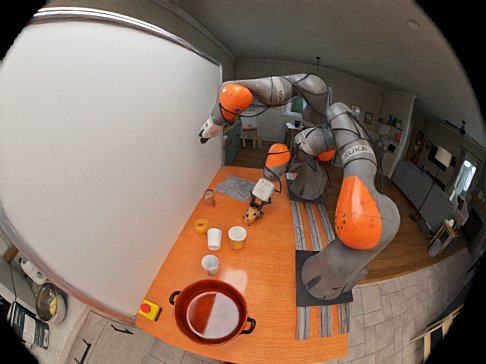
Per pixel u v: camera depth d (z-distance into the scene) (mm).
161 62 409
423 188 1377
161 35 333
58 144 162
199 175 993
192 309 448
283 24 1248
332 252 410
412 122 2419
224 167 1487
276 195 1098
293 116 4106
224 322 410
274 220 884
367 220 257
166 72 459
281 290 522
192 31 1331
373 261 1095
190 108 724
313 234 726
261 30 1569
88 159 253
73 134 196
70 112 170
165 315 415
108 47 184
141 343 455
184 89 622
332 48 1584
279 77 521
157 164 549
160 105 490
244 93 500
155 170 542
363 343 405
